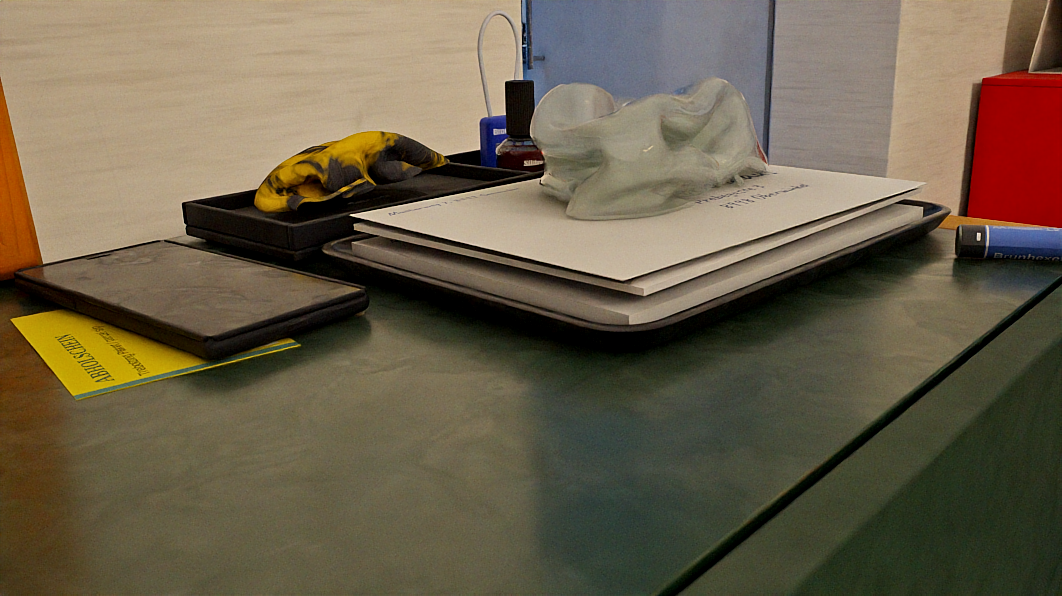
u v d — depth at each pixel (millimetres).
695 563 197
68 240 542
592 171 520
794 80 1481
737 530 209
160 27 559
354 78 669
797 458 240
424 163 533
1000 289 375
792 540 205
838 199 429
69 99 528
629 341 309
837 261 388
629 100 1726
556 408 274
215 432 265
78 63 528
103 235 556
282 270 392
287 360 318
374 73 681
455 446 252
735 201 428
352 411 276
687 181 479
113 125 549
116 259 417
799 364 303
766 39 1518
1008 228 412
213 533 213
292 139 640
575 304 334
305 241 435
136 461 248
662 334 312
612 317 322
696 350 317
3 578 198
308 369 310
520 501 223
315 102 648
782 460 239
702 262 344
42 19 511
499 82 776
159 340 331
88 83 534
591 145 1809
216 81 592
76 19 524
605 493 226
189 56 576
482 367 307
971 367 299
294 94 635
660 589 189
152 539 211
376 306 374
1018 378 291
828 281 391
